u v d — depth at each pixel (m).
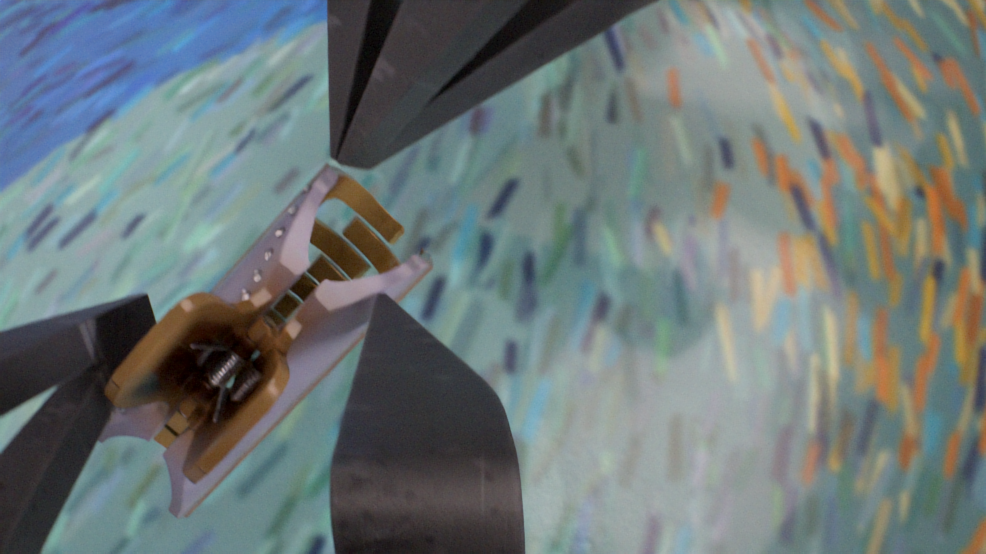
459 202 0.221
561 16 0.122
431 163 0.226
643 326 0.203
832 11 0.227
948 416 0.184
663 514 0.187
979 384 0.186
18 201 0.242
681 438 0.193
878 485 0.182
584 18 0.124
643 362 0.200
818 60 0.222
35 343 0.110
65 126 0.249
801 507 0.183
